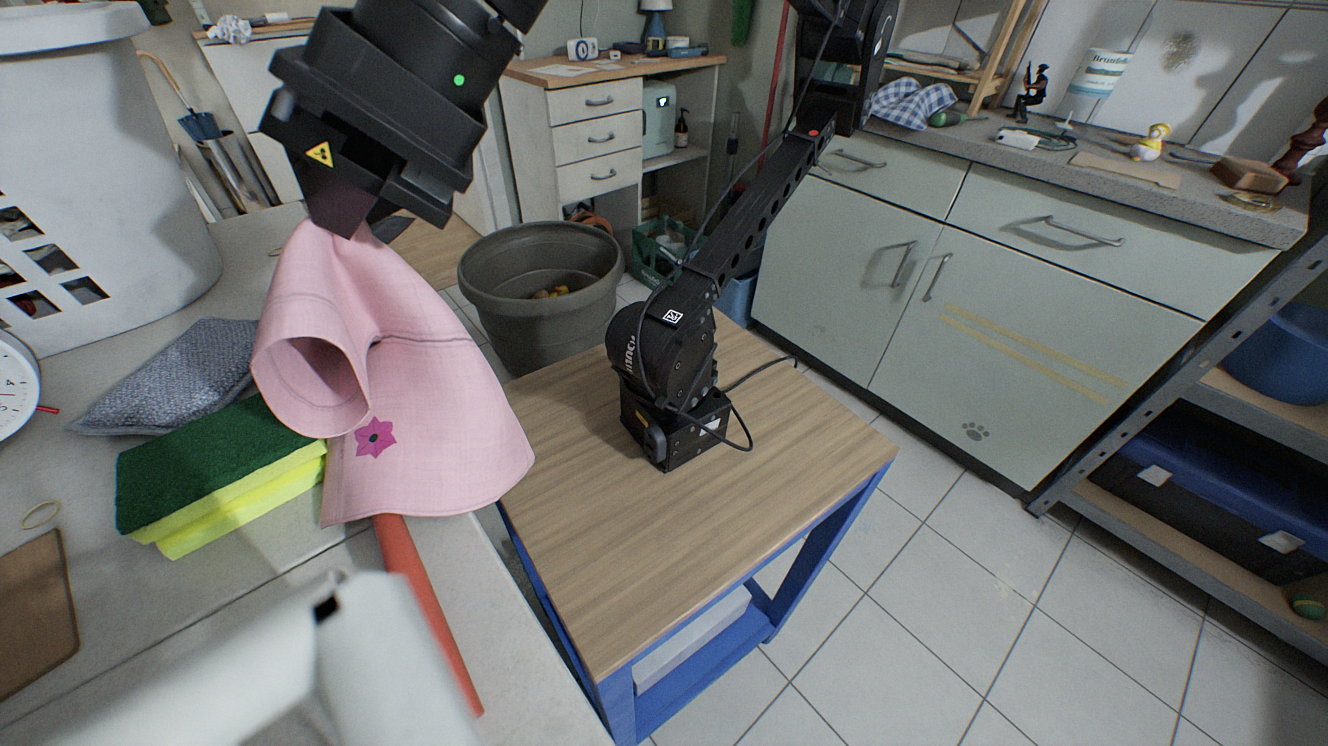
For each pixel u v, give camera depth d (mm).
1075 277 917
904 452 1417
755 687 955
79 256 354
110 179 346
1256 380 842
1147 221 796
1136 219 807
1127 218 816
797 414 569
